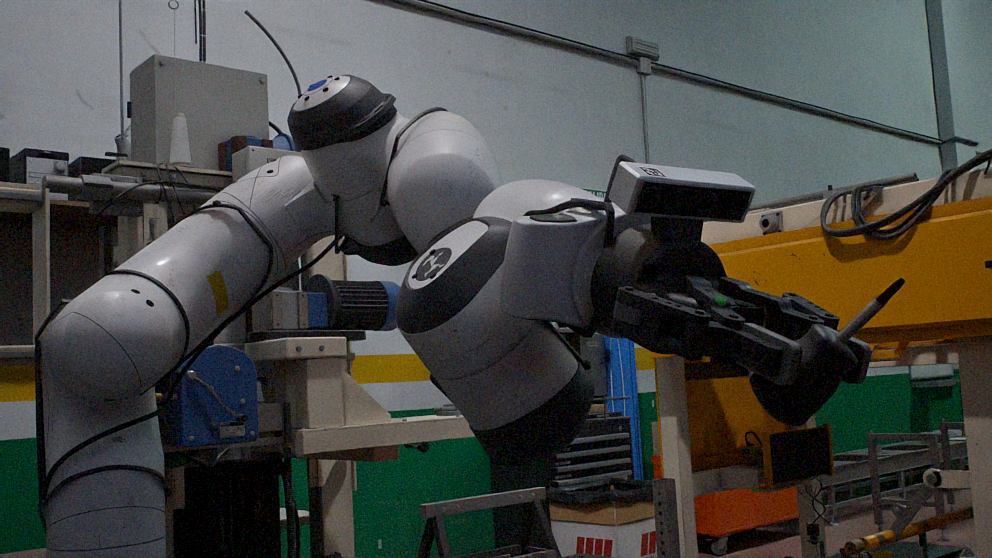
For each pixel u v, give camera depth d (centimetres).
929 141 958.5
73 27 421.9
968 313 286.0
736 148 742.9
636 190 56.3
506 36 594.3
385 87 529.3
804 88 818.7
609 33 659.0
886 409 849.3
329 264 297.4
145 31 443.1
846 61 871.6
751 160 754.5
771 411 49.0
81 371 86.2
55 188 237.0
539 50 612.1
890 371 861.5
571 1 637.2
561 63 624.2
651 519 479.9
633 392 600.1
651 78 683.7
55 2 418.0
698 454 406.5
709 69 731.1
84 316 86.4
